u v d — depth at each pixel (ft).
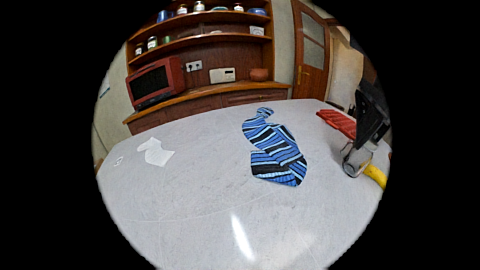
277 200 0.428
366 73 2.635
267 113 1.157
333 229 0.233
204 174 0.576
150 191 0.441
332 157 0.591
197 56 2.368
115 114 1.901
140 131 1.745
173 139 0.907
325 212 0.318
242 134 0.901
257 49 2.779
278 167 0.543
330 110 1.262
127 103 2.058
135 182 0.468
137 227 0.230
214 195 0.468
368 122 0.263
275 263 0.195
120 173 0.498
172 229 0.297
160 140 0.911
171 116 1.929
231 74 2.751
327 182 0.447
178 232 0.293
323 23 1.679
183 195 0.456
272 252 0.238
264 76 2.620
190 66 2.387
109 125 1.869
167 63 1.324
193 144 0.822
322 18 1.486
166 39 1.417
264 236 0.300
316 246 0.205
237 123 1.075
